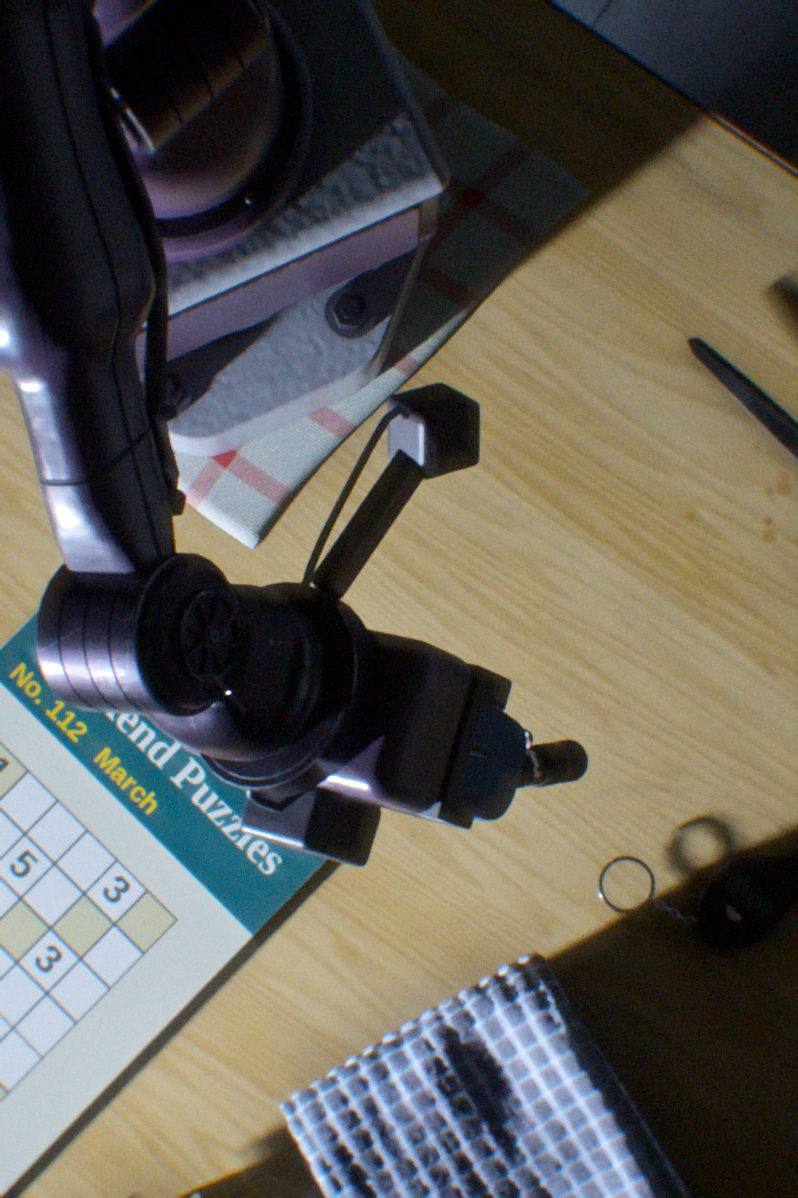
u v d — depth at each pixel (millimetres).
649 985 1327
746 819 1337
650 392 1363
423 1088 1253
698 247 1372
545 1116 1252
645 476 1358
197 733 847
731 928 1317
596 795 1339
